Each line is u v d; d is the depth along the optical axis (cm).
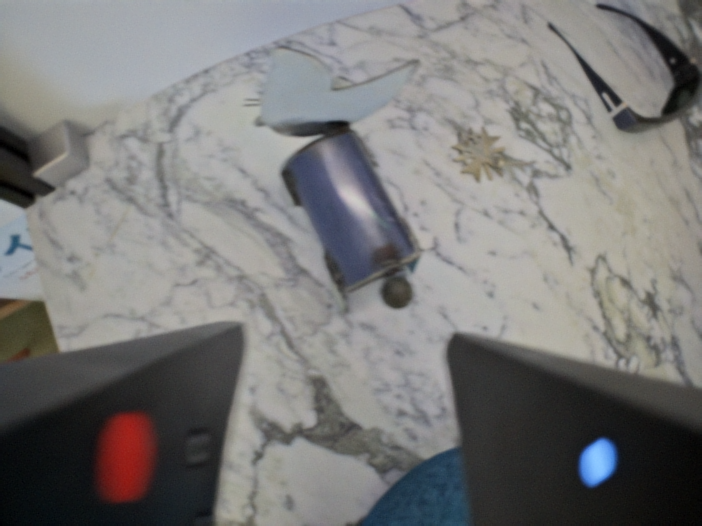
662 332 30.3
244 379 27.9
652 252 31.4
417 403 28.3
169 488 5.0
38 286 78.8
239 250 29.1
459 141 31.4
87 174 29.2
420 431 28.1
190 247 29.0
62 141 25.9
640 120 29.5
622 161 32.5
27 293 78.7
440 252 30.0
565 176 31.7
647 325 30.3
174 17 23.5
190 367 6.4
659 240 31.6
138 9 21.1
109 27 21.2
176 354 5.7
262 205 29.7
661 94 34.3
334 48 32.0
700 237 32.1
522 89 32.7
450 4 33.7
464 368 9.6
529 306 29.9
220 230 29.3
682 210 32.3
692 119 34.2
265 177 30.0
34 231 28.2
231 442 27.1
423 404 28.4
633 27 35.5
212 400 7.7
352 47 32.2
